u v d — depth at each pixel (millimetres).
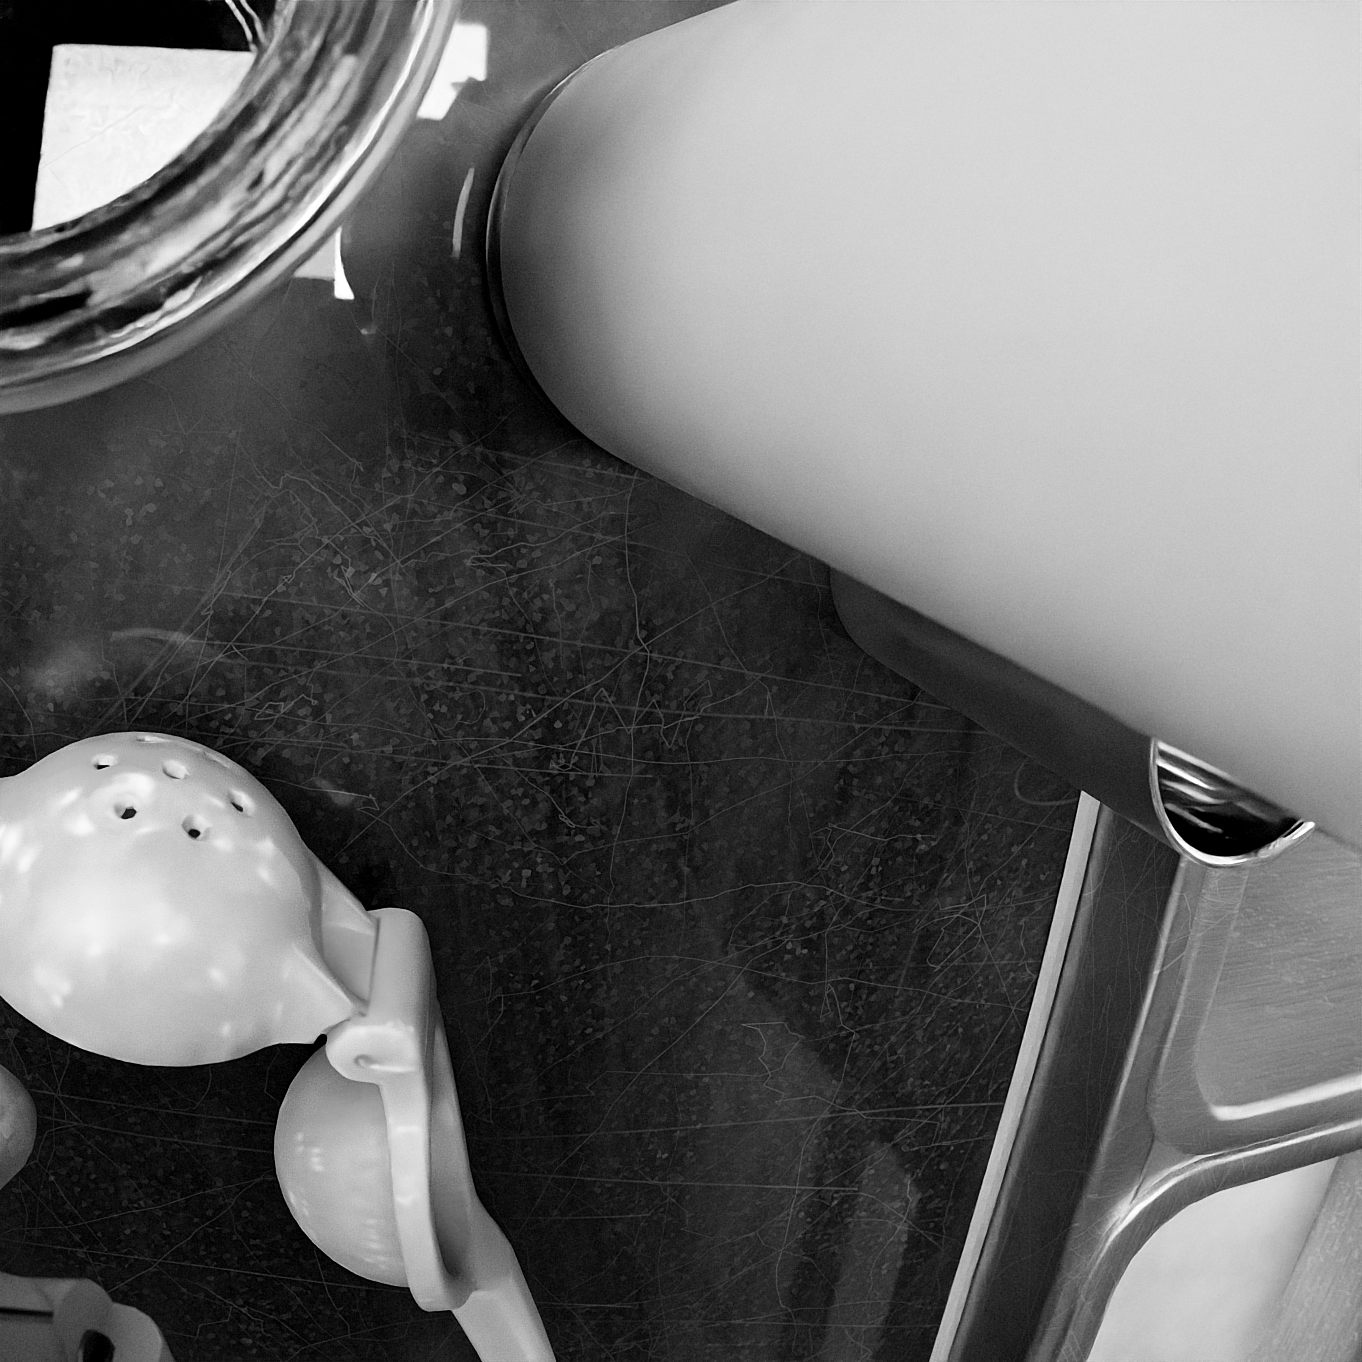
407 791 260
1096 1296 323
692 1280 322
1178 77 73
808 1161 323
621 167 163
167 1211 268
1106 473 83
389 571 247
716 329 137
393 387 237
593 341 179
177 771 206
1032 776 311
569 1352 317
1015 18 91
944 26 100
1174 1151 319
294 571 240
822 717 287
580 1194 302
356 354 233
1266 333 66
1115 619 90
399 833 262
